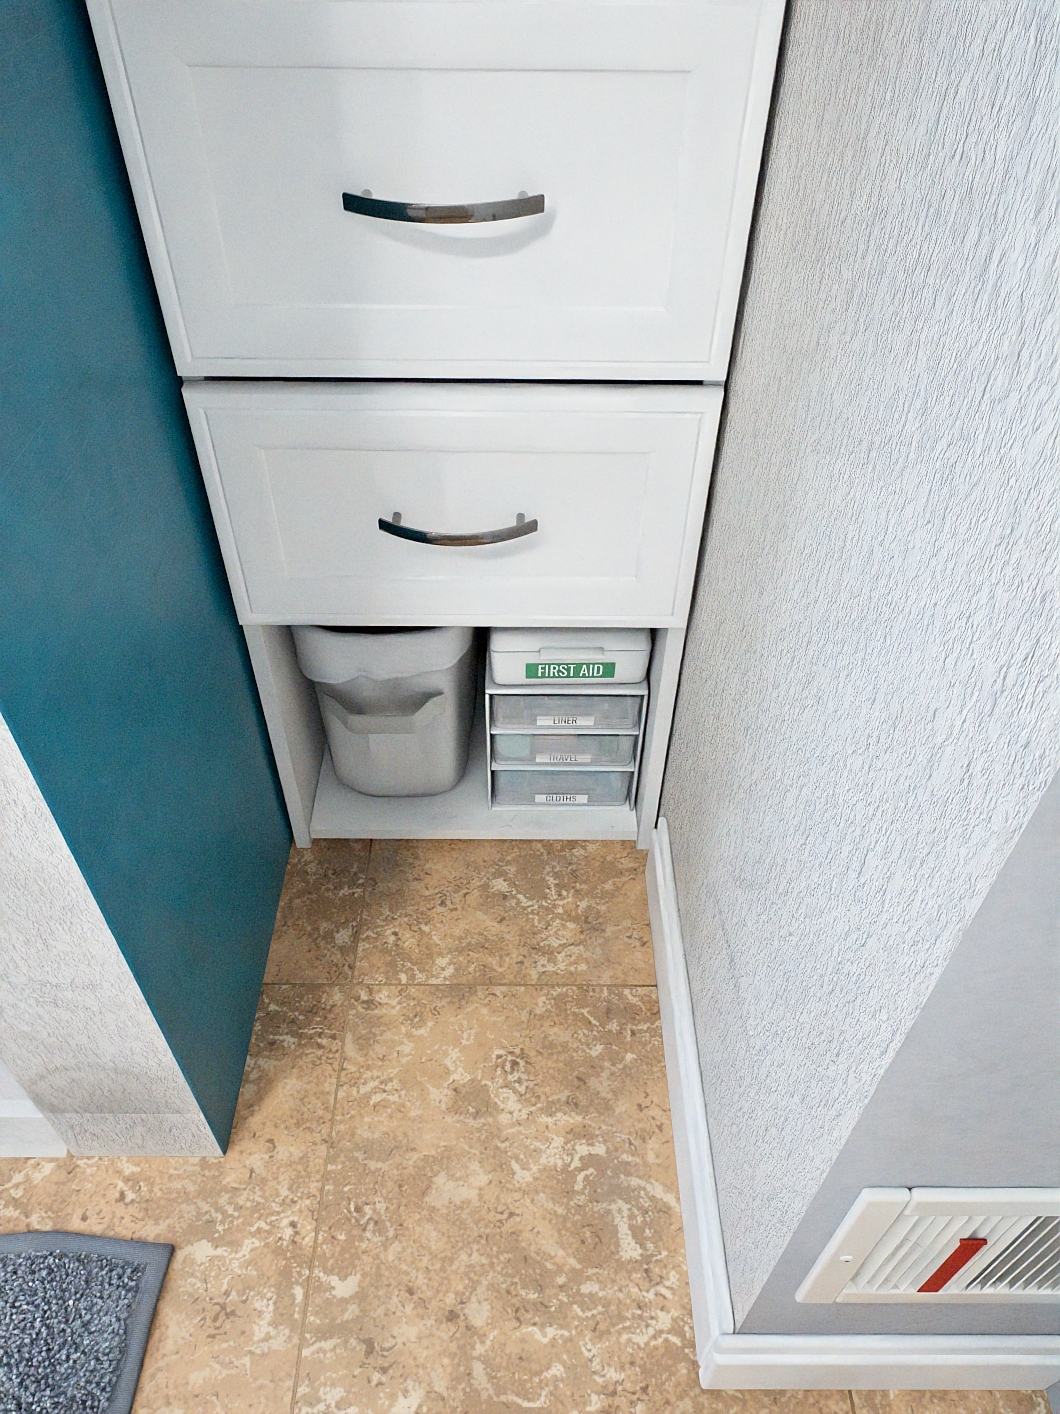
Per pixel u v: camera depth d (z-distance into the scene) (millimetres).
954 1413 717
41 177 506
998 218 312
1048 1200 484
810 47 516
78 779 553
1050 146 281
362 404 695
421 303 655
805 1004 515
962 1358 676
